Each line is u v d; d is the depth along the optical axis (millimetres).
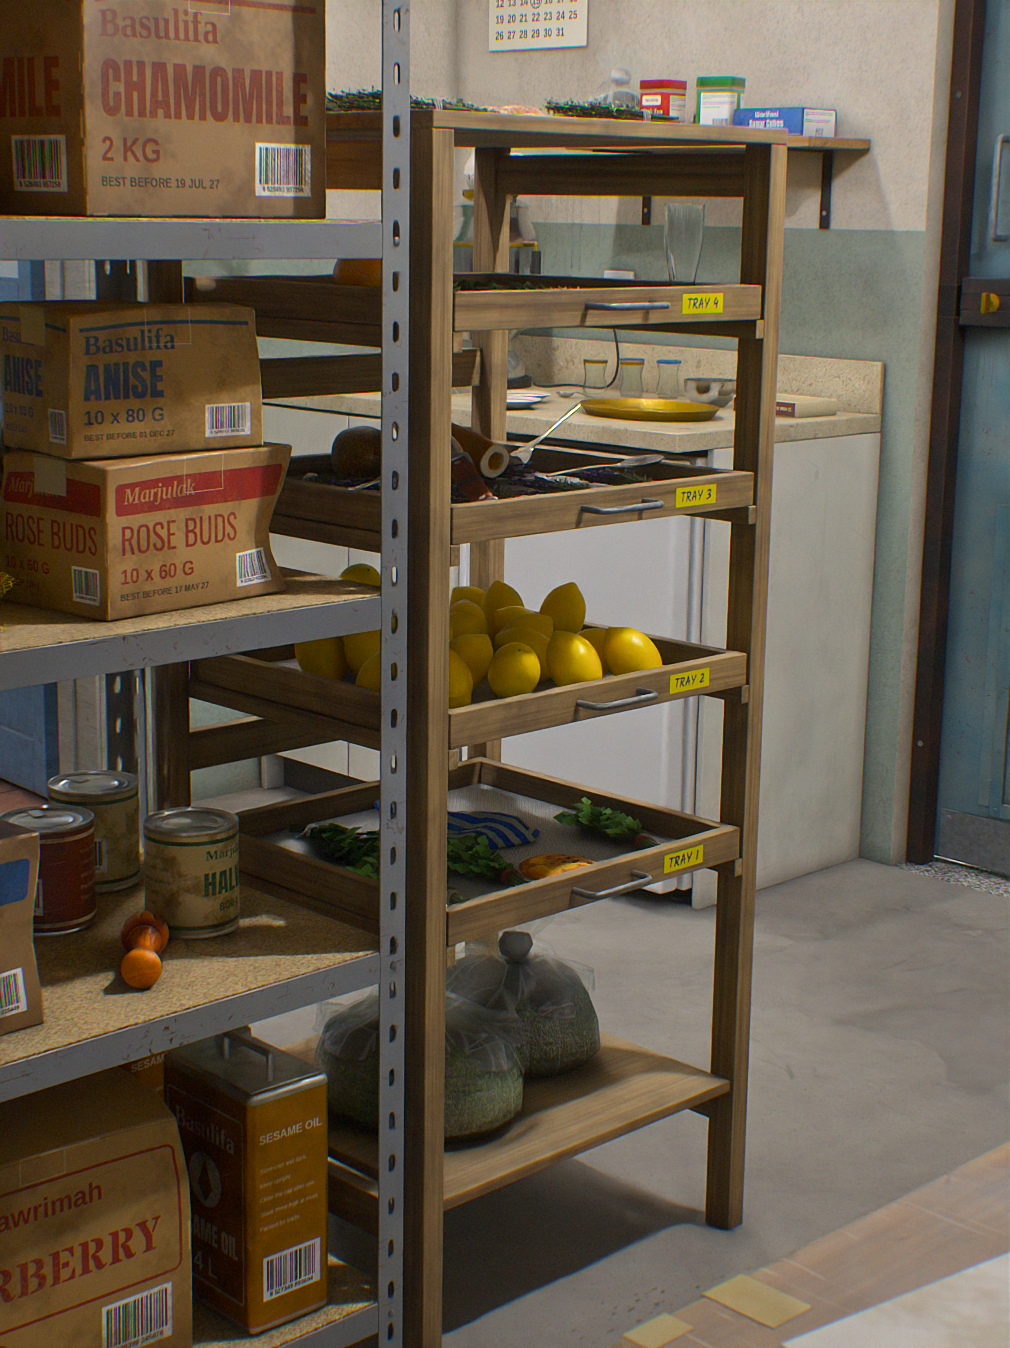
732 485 2551
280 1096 2238
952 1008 3573
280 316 2398
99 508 2003
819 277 4270
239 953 2252
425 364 2189
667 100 4325
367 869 2496
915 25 4036
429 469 2206
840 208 4212
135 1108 2188
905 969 3752
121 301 2139
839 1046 3402
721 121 4217
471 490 2413
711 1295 828
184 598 2082
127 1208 2157
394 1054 2305
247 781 4818
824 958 3800
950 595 4262
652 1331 801
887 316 4167
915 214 4091
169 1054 2324
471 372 2878
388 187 2107
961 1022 3512
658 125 2360
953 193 4083
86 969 2198
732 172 2549
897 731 4285
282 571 2312
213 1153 2275
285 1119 2248
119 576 2017
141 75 1933
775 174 2512
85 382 1999
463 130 2190
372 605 2180
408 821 2305
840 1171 2961
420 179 2157
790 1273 847
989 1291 831
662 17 4466
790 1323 809
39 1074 1986
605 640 2553
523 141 2536
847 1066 3323
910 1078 3282
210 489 2085
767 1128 3095
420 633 2250
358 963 2246
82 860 2299
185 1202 2206
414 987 2336
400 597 2205
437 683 2261
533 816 2816
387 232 2115
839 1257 861
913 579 4239
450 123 2150
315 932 2320
